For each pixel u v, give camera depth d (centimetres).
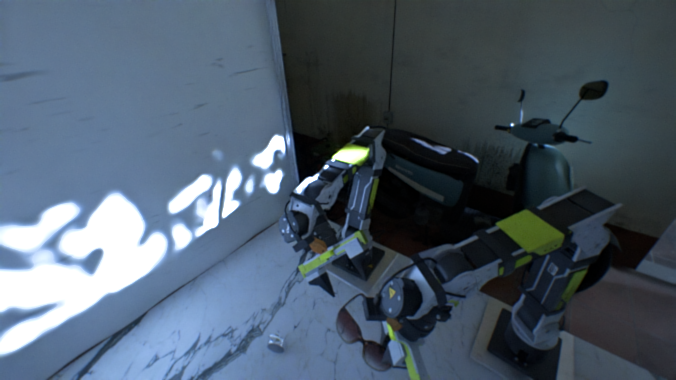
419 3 201.7
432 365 66.5
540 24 165.6
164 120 69.9
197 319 78.3
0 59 47.0
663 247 207.2
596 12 149.5
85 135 58.8
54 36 51.0
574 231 41.2
